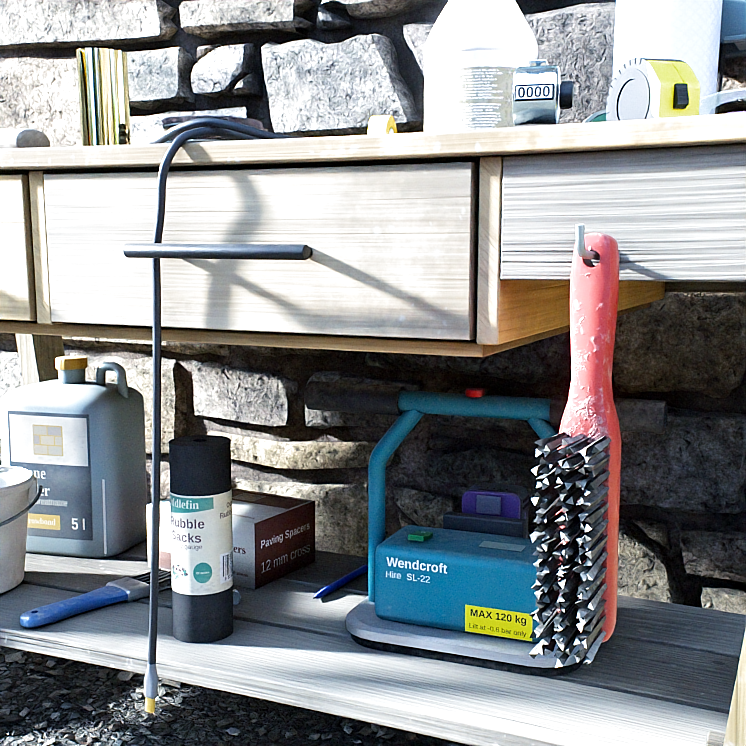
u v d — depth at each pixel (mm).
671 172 697
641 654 1151
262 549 1365
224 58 1779
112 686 1677
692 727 983
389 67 1677
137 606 1299
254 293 844
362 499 1772
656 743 951
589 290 673
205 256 809
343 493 1780
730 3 1320
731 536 1526
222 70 1779
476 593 1124
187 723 1551
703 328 1500
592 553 641
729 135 669
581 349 678
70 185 910
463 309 768
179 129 862
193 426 1927
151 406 1937
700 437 1522
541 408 1130
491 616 1121
